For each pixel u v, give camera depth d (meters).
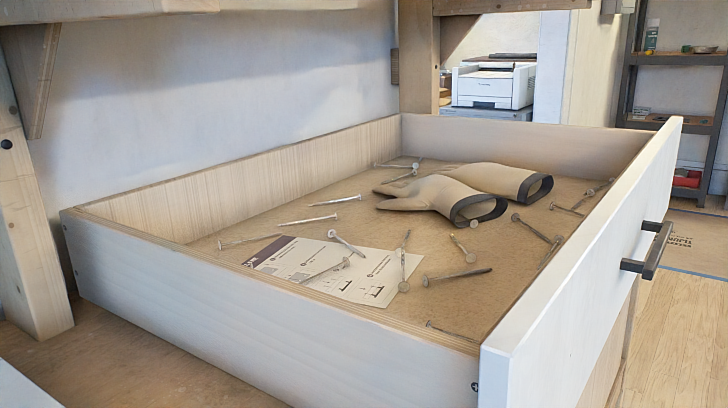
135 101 0.706
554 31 2.300
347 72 1.069
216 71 0.805
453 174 0.913
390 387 0.362
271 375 0.445
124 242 0.530
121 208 0.650
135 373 0.493
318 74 0.998
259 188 0.837
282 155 0.867
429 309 0.546
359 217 0.813
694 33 3.221
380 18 1.131
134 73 0.698
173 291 0.501
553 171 0.993
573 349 0.412
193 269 0.468
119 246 0.539
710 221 2.964
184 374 0.489
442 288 0.588
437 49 1.140
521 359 0.289
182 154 0.780
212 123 0.815
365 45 1.104
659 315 2.069
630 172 0.580
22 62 0.467
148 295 0.534
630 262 0.542
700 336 1.928
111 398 0.461
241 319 0.446
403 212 0.827
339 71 1.048
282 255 0.687
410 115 1.141
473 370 0.314
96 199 0.685
